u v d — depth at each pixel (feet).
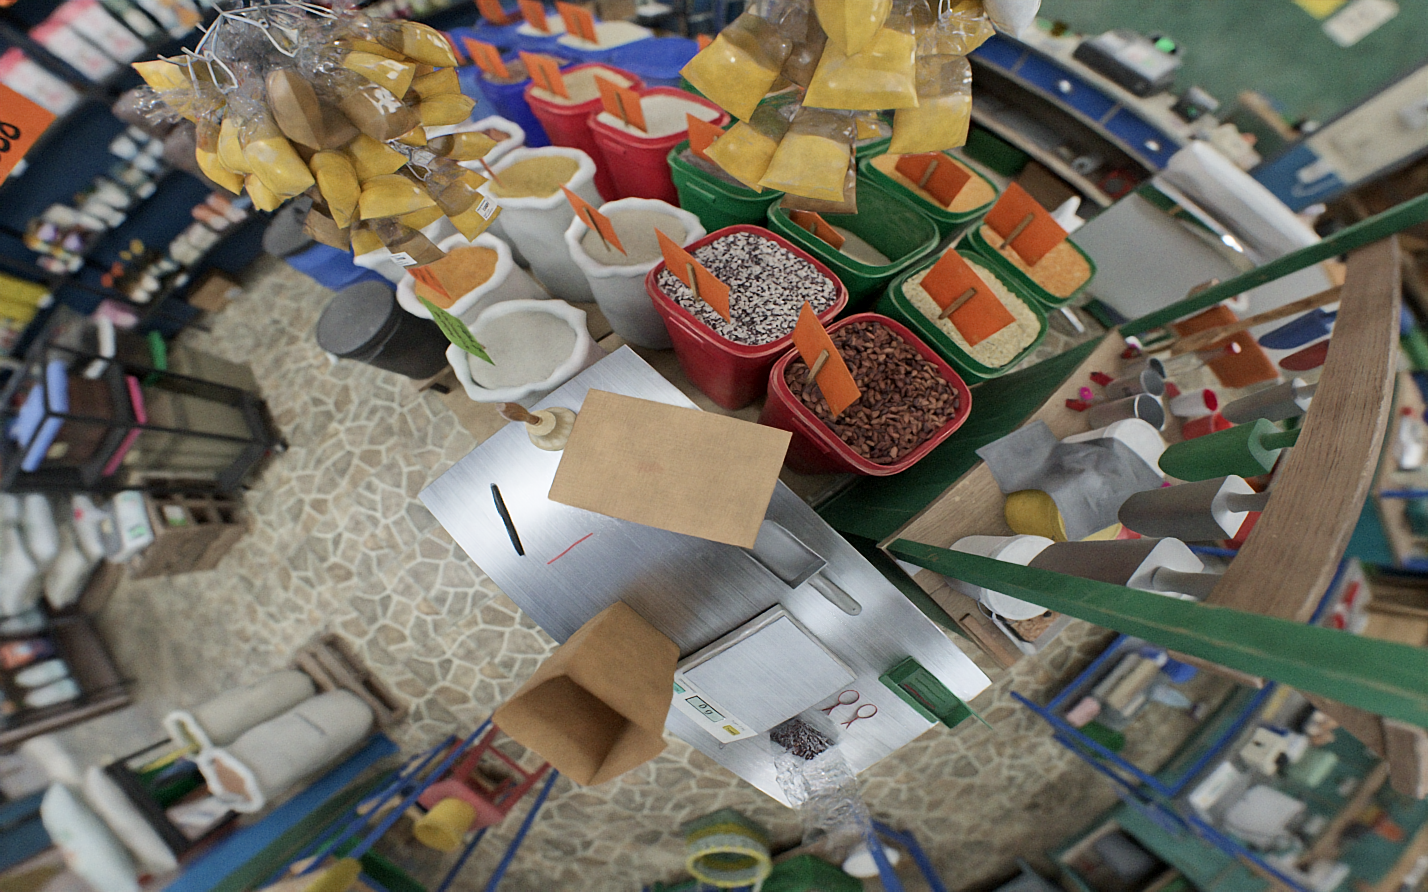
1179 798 1.750
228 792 2.093
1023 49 2.732
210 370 4.156
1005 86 4.056
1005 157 5.172
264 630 4.626
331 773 3.318
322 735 3.196
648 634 1.567
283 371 5.109
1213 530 0.911
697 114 2.683
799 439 2.969
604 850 4.252
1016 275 2.490
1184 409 2.242
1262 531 0.622
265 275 5.360
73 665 3.705
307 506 4.860
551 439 1.707
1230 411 1.175
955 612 2.241
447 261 2.864
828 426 2.331
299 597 4.702
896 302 2.492
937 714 1.620
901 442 2.341
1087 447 1.960
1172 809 3.297
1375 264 0.631
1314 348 0.885
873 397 2.441
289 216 2.761
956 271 1.957
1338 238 0.797
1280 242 1.538
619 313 3.588
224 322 5.260
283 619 4.656
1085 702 3.619
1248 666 0.417
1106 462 1.825
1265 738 1.655
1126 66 2.368
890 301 2.493
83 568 3.840
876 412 2.411
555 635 1.702
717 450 1.774
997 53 2.993
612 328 4.438
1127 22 3.528
